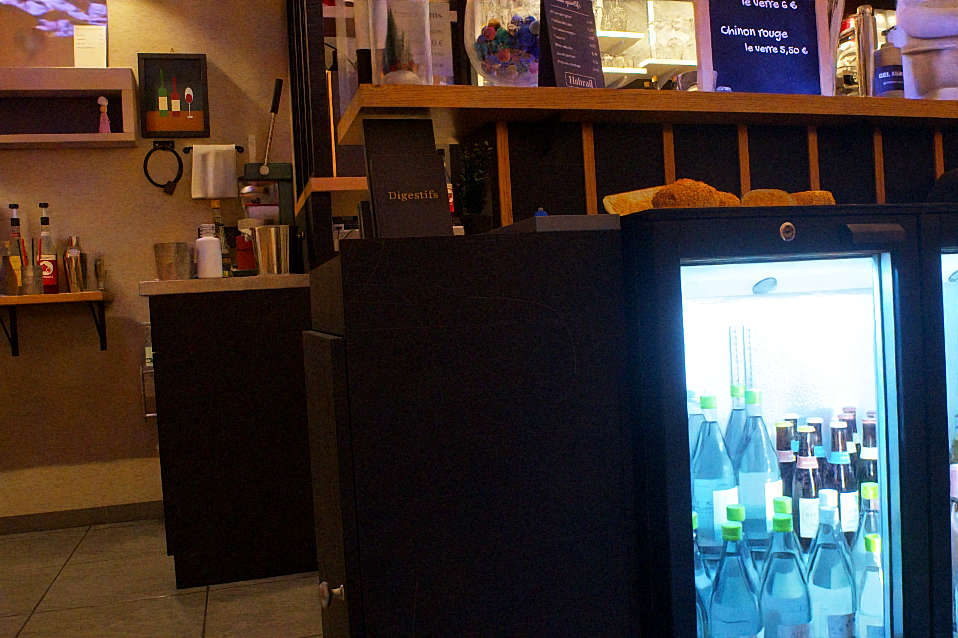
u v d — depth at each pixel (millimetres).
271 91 3362
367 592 1039
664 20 3868
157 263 2400
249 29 3335
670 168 1694
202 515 2395
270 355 2448
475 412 1078
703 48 1914
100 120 3077
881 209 1193
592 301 1124
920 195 1893
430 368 1061
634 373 1153
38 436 3121
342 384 1030
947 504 1230
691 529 1103
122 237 3204
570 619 1118
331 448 1099
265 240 2462
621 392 1138
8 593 2396
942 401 1225
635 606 1146
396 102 1430
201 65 3249
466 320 1074
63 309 3144
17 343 3092
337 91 2509
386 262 1044
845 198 1832
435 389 1063
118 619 2154
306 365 1424
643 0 3836
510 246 1090
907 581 1214
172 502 2371
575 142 1644
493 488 1086
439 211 1427
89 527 3147
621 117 1621
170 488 2369
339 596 1071
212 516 2403
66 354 3148
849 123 1797
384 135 1470
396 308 1048
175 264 2386
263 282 2441
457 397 1071
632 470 1143
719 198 1321
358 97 1436
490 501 1085
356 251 1033
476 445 1079
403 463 1051
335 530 1122
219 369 2407
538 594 1105
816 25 2014
